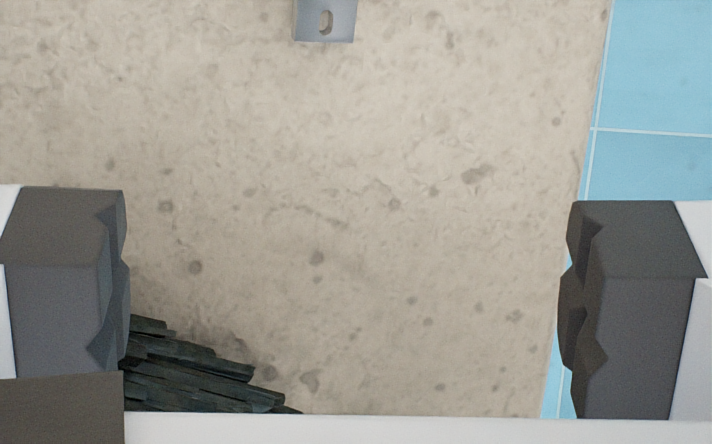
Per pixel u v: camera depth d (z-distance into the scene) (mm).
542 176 313
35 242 119
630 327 121
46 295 118
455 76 297
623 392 125
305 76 289
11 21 269
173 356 290
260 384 316
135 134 285
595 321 121
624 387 124
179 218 295
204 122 287
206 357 295
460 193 309
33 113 278
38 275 117
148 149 287
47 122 279
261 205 298
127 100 281
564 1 297
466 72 298
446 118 301
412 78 295
